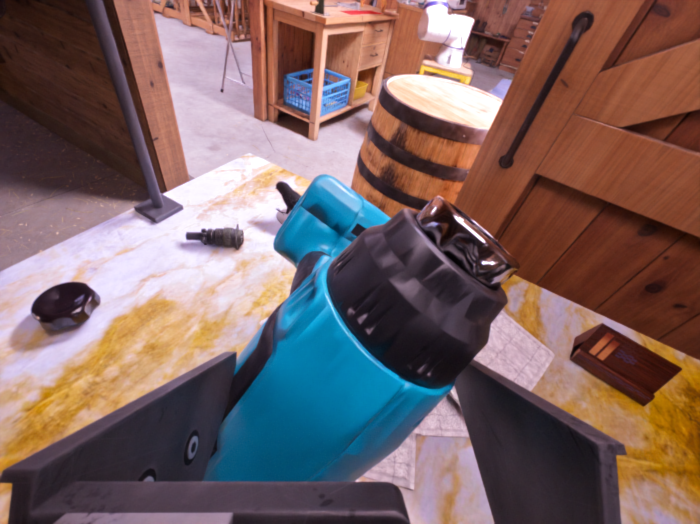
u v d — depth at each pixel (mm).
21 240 1480
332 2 2683
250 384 108
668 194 596
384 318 86
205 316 467
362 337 89
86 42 1402
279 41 2547
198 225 600
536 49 582
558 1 534
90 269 491
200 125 2574
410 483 356
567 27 545
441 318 84
